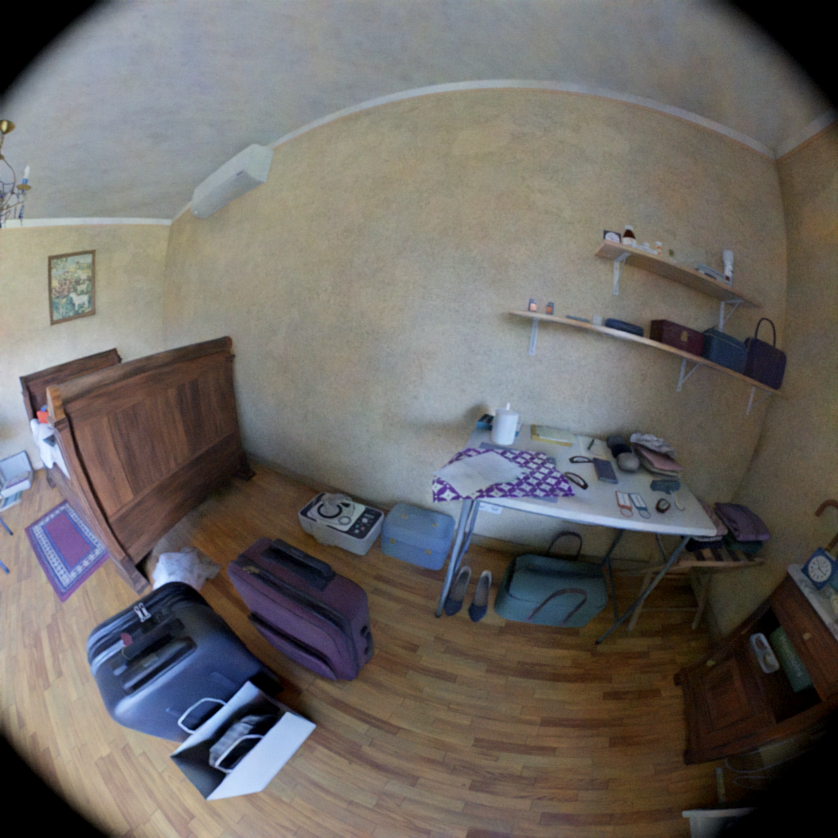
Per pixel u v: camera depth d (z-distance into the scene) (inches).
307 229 48.24
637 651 22.83
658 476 26.72
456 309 42.87
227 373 57.32
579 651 26.95
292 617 18.28
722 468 28.55
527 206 32.83
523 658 28.12
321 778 9.36
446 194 36.79
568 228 31.59
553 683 22.58
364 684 24.36
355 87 27.12
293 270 52.45
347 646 19.51
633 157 20.77
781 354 14.66
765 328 18.09
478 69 20.54
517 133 27.52
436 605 39.54
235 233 56.61
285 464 70.87
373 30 11.81
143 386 32.42
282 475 72.36
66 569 17.05
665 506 21.08
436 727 18.22
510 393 43.50
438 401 48.72
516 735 15.64
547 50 11.82
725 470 28.21
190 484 46.22
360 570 45.96
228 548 43.78
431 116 30.90
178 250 71.97
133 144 18.04
